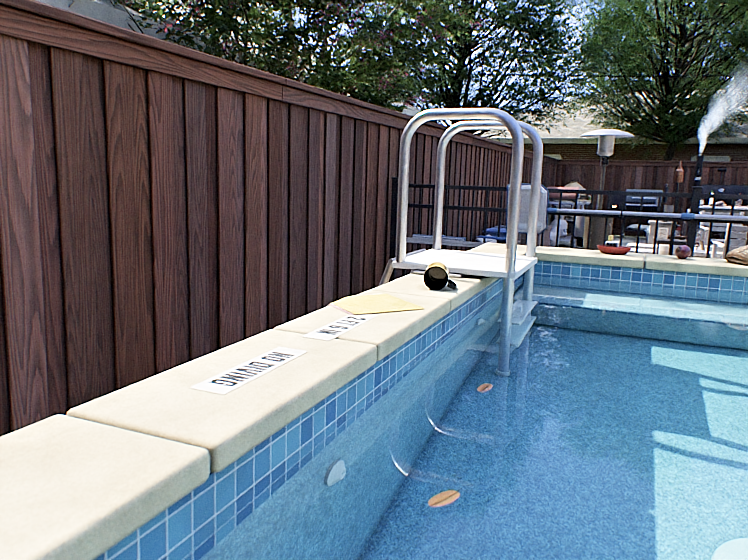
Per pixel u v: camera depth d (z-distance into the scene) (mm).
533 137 2703
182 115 2818
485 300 2534
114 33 2353
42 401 2257
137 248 2609
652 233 11117
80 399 2414
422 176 6025
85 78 2320
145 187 2643
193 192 2907
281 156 3588
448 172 6839
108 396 1049
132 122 2522
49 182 2217
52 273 2262
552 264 3344
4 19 1985
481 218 8453
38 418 2249
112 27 2343
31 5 2039
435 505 962
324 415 1224
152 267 2725
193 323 2991
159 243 2728
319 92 3851
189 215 2895
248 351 1330
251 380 1147
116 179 2472
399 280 2294
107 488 751
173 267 2825
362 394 1397
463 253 2841
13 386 2146
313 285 4098
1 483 759
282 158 3632
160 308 2772
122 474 786
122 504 723
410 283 2237
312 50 6464
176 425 938
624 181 15083
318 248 4149
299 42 5770
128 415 971
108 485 758
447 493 999
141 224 2641
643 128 18999
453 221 7151
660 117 19487
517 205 2285
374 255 5072
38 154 2169
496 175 9162
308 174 3911
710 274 3052
